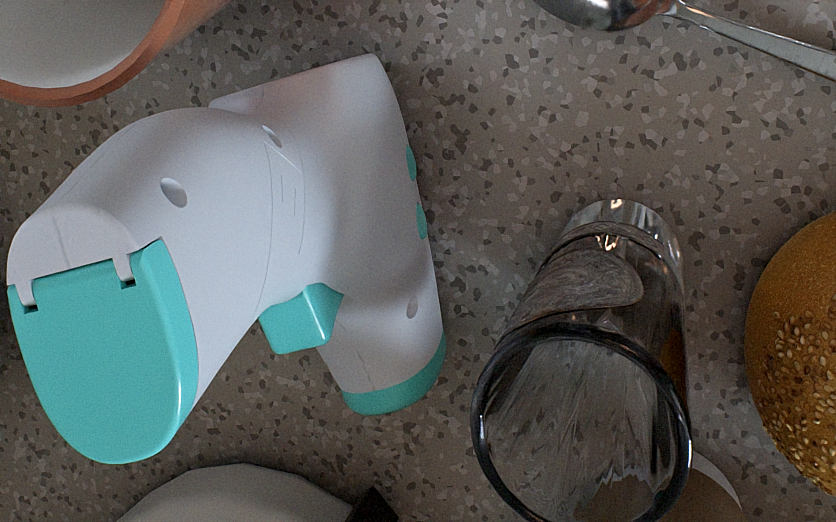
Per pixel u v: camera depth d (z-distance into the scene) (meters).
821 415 0.263
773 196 0.287
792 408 0.269
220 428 0.363
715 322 0.300
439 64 0.306
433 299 0.299
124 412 0.174
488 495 0.337
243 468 0.348
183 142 0.195
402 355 0.285
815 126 0.279
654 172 0.295
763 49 0.268
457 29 0.302
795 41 0.267
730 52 0.281
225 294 0.188
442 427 0.336
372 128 0.264
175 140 0.194
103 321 0.172
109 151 0.189
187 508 0.338
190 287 0.178
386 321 0.279
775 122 0.282
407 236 0.281
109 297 0.171
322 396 0.347
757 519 0.311
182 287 0.176
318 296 0.247
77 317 0.173
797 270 0.268
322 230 0.239
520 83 0.300
